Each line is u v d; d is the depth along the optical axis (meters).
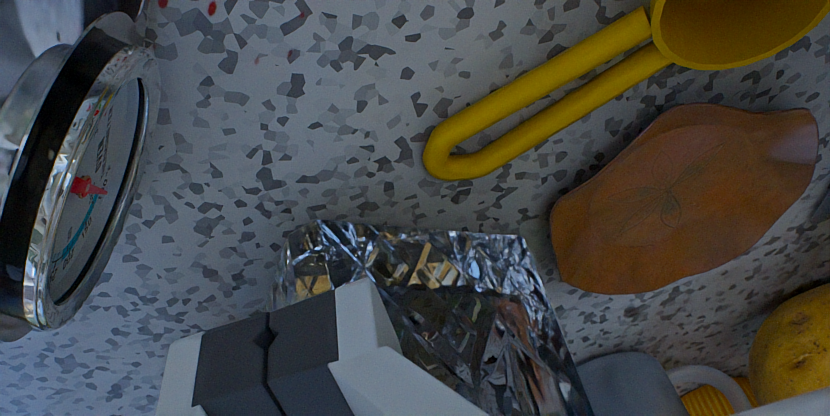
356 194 0.234
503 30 0.195
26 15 0.163
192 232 0.232
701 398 0.416
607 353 0.361
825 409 0.055
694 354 0.384
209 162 0.210
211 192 0.220
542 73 0.193
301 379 0.091
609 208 0.266
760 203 0.277
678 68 0.220
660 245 0.291
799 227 0.306
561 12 0.195
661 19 0.184
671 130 0.239
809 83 0.237
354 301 0.097
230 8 0.174
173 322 0.267
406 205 0.243
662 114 0.221
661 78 0.221
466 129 0.206
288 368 0.092
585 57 0.187
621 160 0.242
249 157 0.212
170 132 0.199
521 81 0.196
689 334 0.364
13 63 0.172
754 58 0.188
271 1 0.175
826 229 0.312
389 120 0.212
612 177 0.252
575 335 0.340
